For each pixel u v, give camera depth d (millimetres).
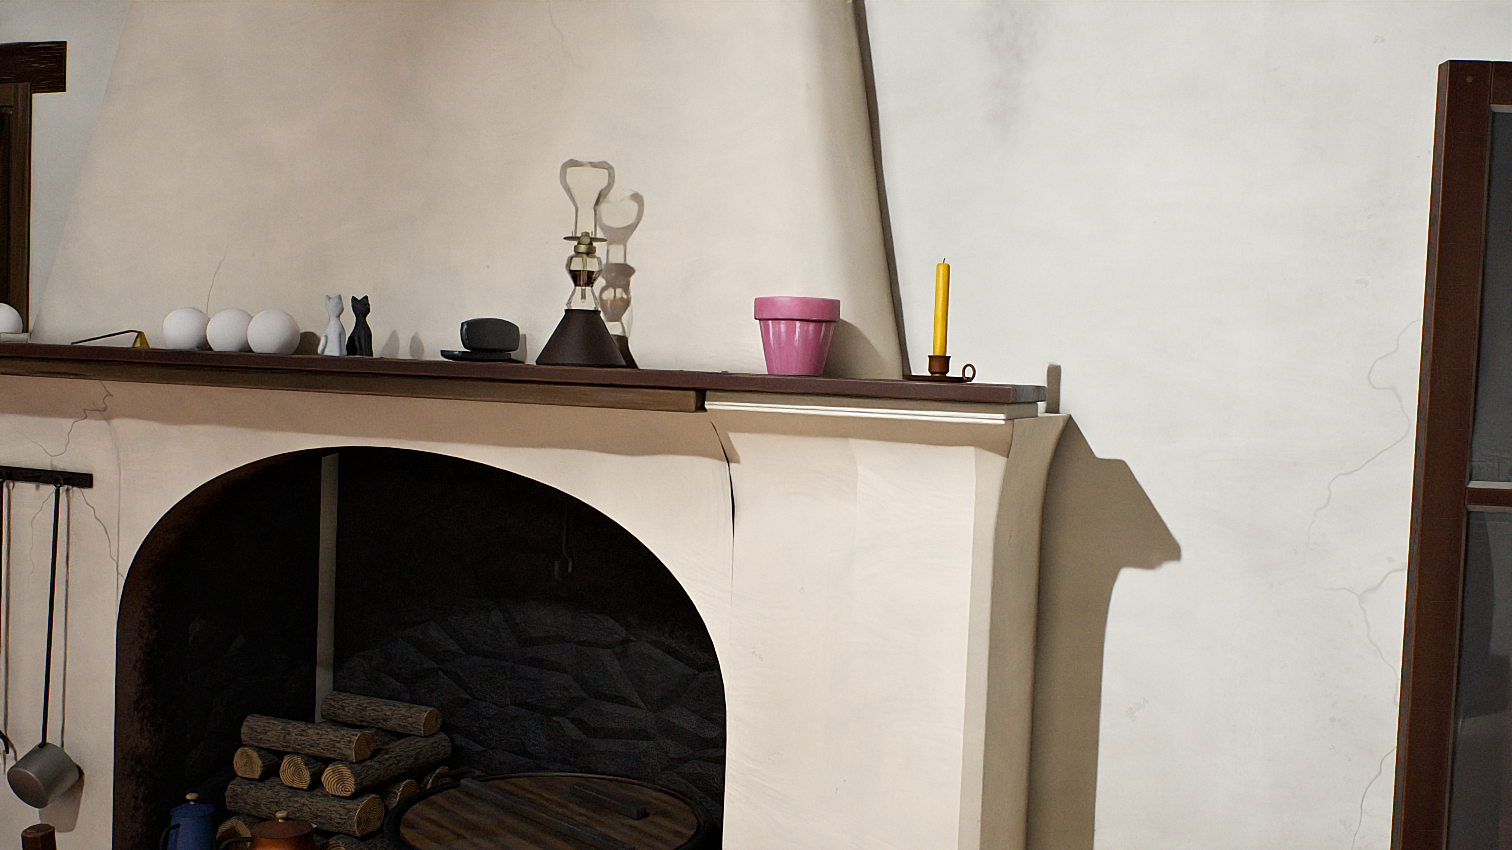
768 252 2482
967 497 2220
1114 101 2487
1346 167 2327
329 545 3659
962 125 2605
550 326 2653
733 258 2509
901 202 2654
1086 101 2508
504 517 3476
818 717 2372
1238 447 2411
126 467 3015
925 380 2201
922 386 2107
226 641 3341
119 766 3068
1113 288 2495
